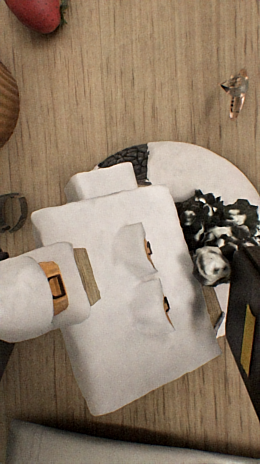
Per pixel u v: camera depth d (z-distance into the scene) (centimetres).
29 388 21.5
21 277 8.1
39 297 8.2
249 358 9.4
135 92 17.9
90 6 18.5
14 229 20.2
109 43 18.3
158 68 17.4
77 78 19.1
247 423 16.8
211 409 17.4
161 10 17.2
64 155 19.7
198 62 16.7
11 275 8.1
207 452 16.7
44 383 21.1
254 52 15.7
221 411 17.2
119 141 18.4
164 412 18.4
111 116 18.5
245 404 16.8
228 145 16.4
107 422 19.6
